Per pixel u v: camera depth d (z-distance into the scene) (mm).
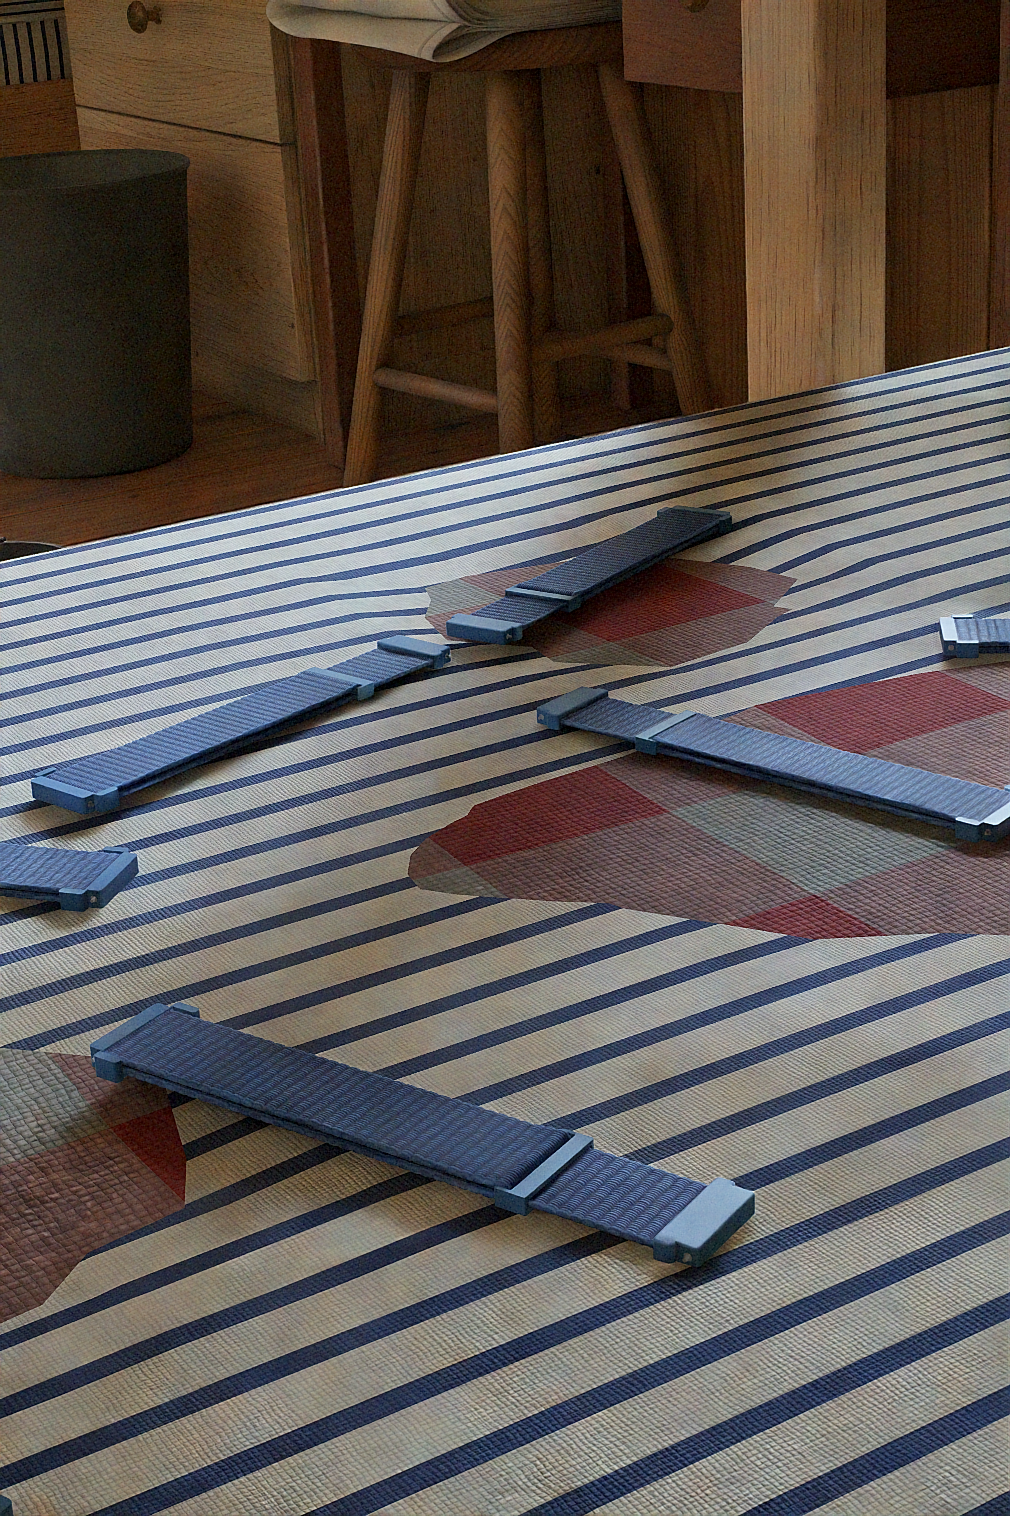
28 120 2961
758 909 518
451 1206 412
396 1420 357
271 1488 344
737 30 1783
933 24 1739
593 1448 348
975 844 542
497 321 2122
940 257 2295
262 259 2567
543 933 511
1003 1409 350
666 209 2208
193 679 656
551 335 2390
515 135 2089
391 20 2048
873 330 1032
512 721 622
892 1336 369
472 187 2601
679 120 2590
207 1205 422
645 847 548
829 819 558
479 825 563
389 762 600
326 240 2407
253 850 555
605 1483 340
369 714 629
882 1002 475
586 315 2725
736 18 1780
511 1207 407
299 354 2550
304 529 776
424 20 2020
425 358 2630
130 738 619
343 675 645
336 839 559
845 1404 353
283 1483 345
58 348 2461
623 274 2607
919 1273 384
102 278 2441
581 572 715
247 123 2520
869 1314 375
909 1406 352
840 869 534
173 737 606
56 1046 475
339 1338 378
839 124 991
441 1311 383
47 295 2436
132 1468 350
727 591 717
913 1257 389
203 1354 376
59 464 2516
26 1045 476
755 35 1004
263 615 703
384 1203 415
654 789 578
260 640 683
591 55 2056
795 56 986
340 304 2435
